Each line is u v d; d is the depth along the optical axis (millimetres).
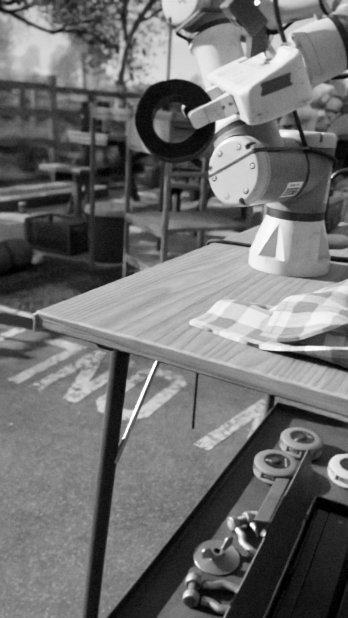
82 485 1540
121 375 696
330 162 818
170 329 600
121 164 5842
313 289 782
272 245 852
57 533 1360
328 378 510
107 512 756
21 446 1697
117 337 581
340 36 580
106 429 718
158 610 881
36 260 3616
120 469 1619
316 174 798
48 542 1330
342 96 4529
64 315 620
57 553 1299
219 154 733
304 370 523
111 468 735
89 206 3720
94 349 2415
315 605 883
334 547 1011
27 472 1579
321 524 1057
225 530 1065
